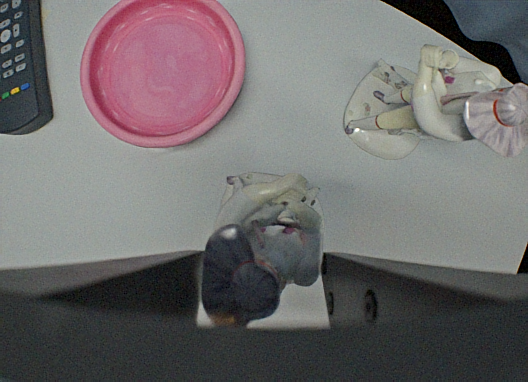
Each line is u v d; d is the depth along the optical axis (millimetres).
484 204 253
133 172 230
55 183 226
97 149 227
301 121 237
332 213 243
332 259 101
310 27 233
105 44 206
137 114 220
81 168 227
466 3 219
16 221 224
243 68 203
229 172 235
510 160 254
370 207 245
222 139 234
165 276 67
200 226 236
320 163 240
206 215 236
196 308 100
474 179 251
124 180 230
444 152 247
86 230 230
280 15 231
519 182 256
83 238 230
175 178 233
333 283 98
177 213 234
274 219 132
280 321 245
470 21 226
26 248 226
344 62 237
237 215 129
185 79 221
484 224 255
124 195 230
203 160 233
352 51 237
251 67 232
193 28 219
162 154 231
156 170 231
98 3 220
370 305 61
